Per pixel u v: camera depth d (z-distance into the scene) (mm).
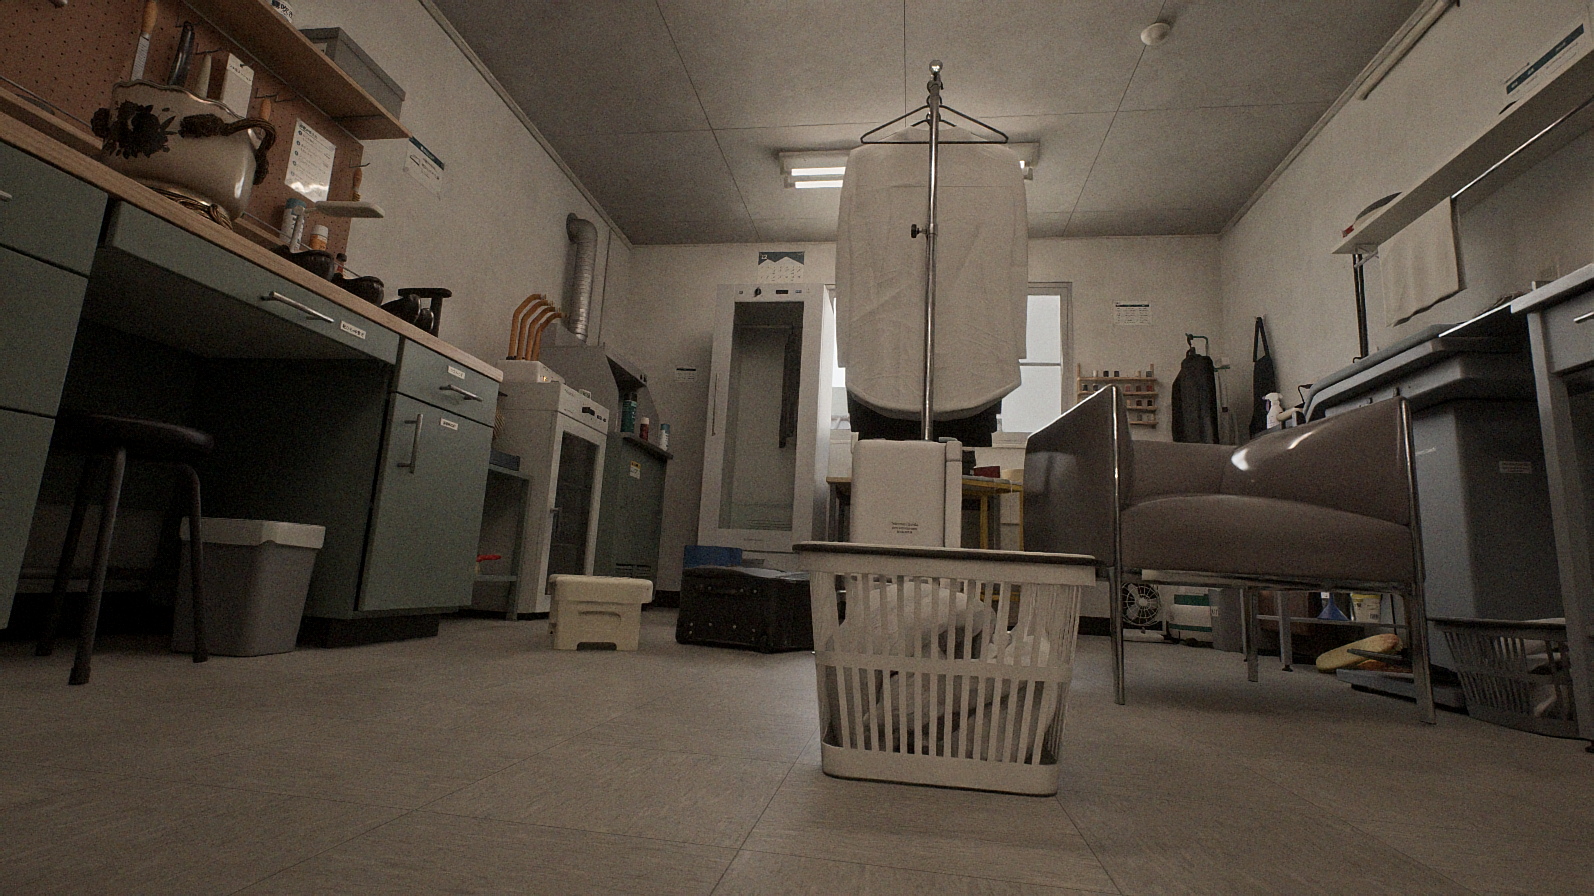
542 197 3865
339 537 1831
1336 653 2596
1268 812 844
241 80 2065
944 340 2068
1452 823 842
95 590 1226
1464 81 2476
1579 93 1872
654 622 3257
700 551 3155
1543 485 1911
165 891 504
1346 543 1644
